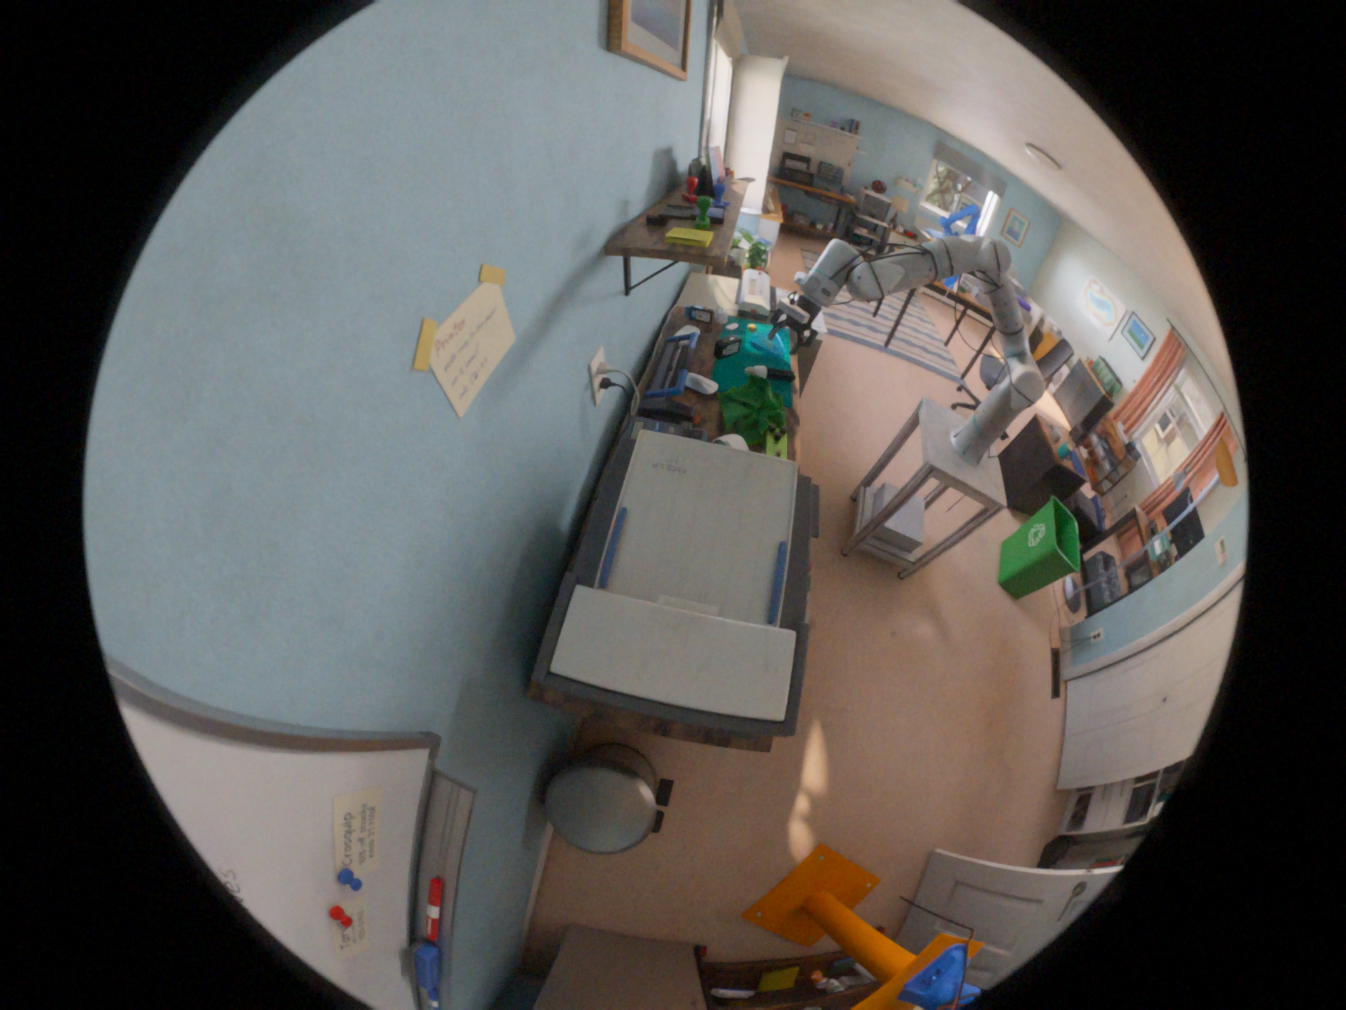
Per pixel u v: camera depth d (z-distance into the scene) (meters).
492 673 0.485
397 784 0.230
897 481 1.791
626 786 0.734
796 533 0.565
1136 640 0.588
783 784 1.066
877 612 1.420
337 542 0.194
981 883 0.396
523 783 0.657
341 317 0.151
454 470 0.334
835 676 1.283
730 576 0.493
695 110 0.736
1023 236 2.366
